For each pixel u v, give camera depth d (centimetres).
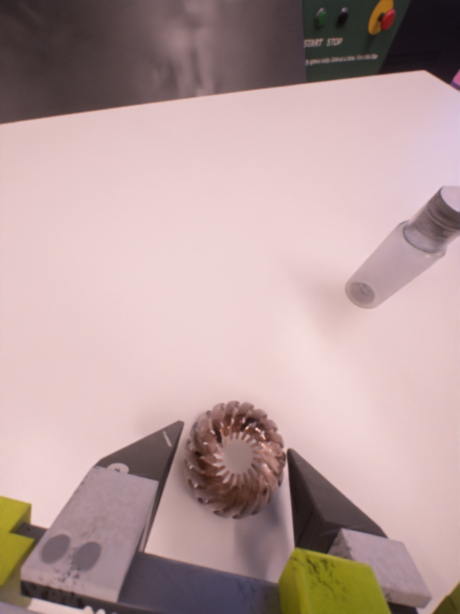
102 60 43.0
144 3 42.5
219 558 13.0
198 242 22.8
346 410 17.1
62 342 17.5
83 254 21.1
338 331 19.9
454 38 119.6
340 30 67.0
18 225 21.9
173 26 45.1
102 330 18.2
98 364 17.0
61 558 5.6
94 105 44.7
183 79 48.6
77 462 14.4
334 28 66.0
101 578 5.5
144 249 21.9
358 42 71.8
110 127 30.0
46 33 39.2
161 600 5.6
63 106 43.1
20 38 38.3
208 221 24.2
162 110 32.8
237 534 13.5
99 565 5.7
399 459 15.9
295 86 39.8
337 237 24.7
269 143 31.4
